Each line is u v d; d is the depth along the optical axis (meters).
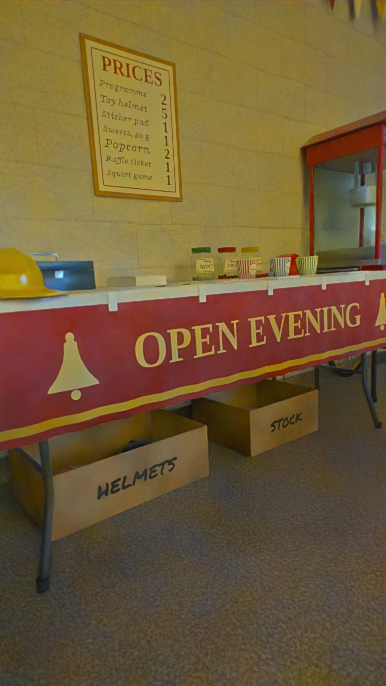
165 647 0.921
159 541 1.279
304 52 2.538
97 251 1.866
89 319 1.049
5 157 1.612
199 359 1.268
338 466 1.698
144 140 1.936
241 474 1.670
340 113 2.799
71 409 1.036
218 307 1.299
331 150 2.430
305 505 1.431
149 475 1.504
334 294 1.655
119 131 1.859
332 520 1.341
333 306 1.657
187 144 2.099
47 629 0.988
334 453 1.818
